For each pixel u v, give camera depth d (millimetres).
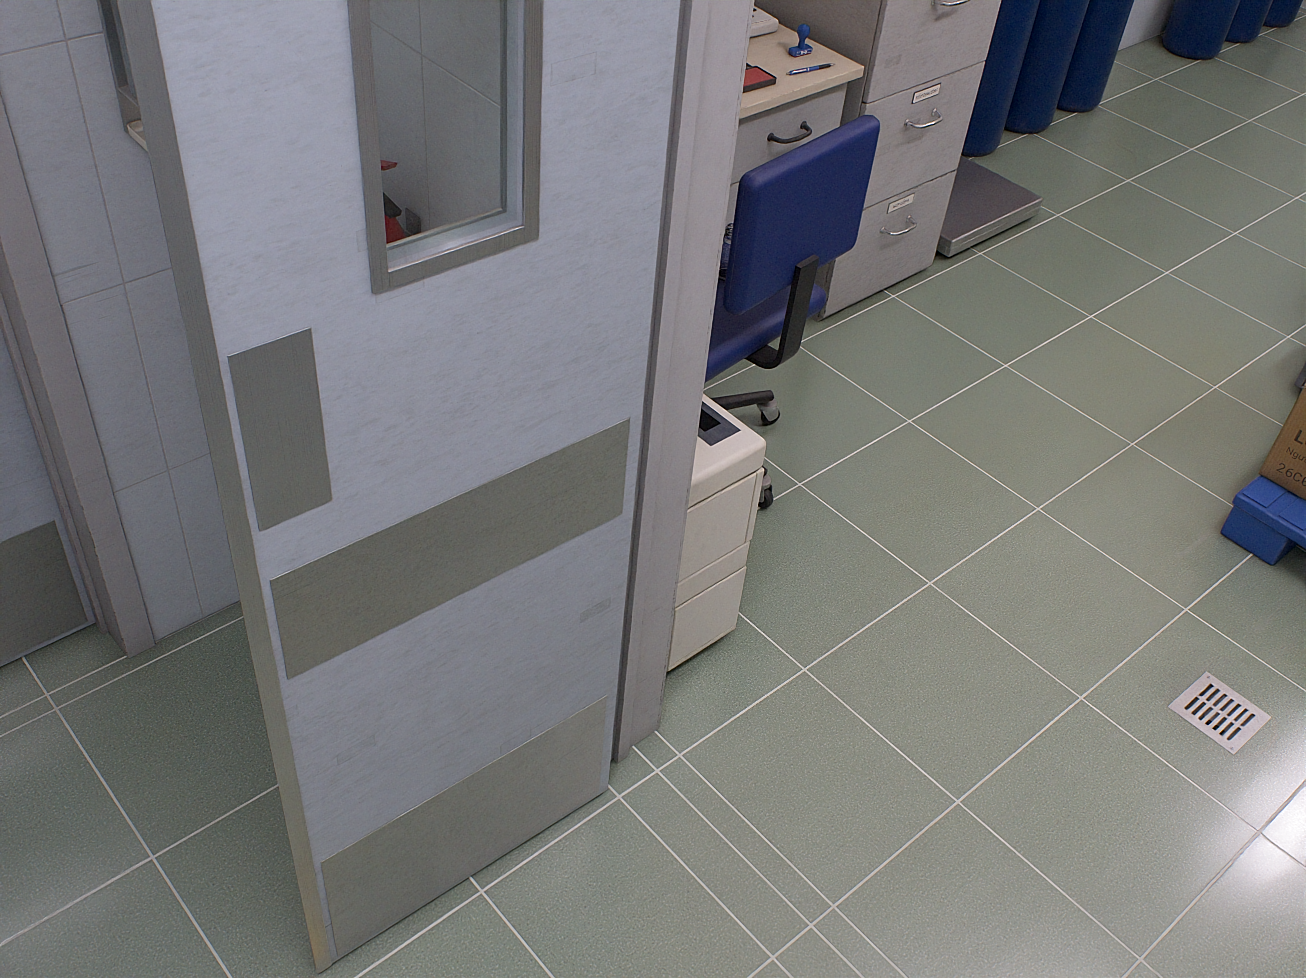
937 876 2279
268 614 1506
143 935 2088
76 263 1976
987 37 3276
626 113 1415
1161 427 3297
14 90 1772
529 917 2162
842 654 2647
